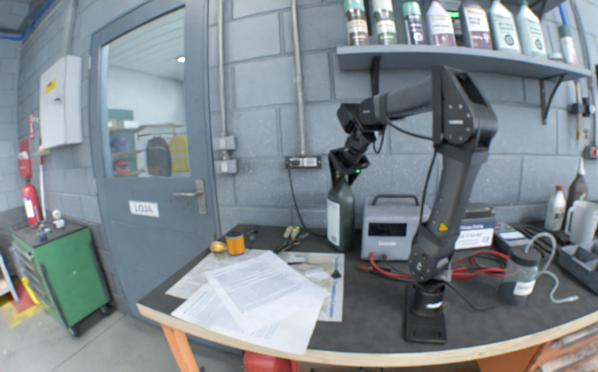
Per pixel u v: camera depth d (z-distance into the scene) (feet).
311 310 1.500
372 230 2.002
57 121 3.843
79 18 3.905
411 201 2.317
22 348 2.582
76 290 3.893
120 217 4.204
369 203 2.386
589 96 1.608
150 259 4.136
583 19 1.343
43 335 3.267
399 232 1.926
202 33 3.101
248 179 3.261
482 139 0.928
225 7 2.945
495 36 1.759
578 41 1.503
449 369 2.442
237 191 3.337
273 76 2.940
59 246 3.681
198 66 3.199
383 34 2.102
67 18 3.835
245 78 3.042
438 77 0.977
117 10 3.511
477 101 1.014
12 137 5.574
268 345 1.206
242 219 3.389
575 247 1.178
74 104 3.971
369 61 2.291
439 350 0.962
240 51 2.998
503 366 1.221
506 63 1.721
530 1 1.580
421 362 0.997
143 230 4.045
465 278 1.537
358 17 2.095
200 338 4.192
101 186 4.251
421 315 1.220
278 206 3.219
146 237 4.053
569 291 0.890
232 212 3.415
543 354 0.852
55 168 4.913
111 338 3.932
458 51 1.752
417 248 1.295
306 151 2.892
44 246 3.324
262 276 1.985
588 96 1.617
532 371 0.884
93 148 4.167
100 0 3.630
